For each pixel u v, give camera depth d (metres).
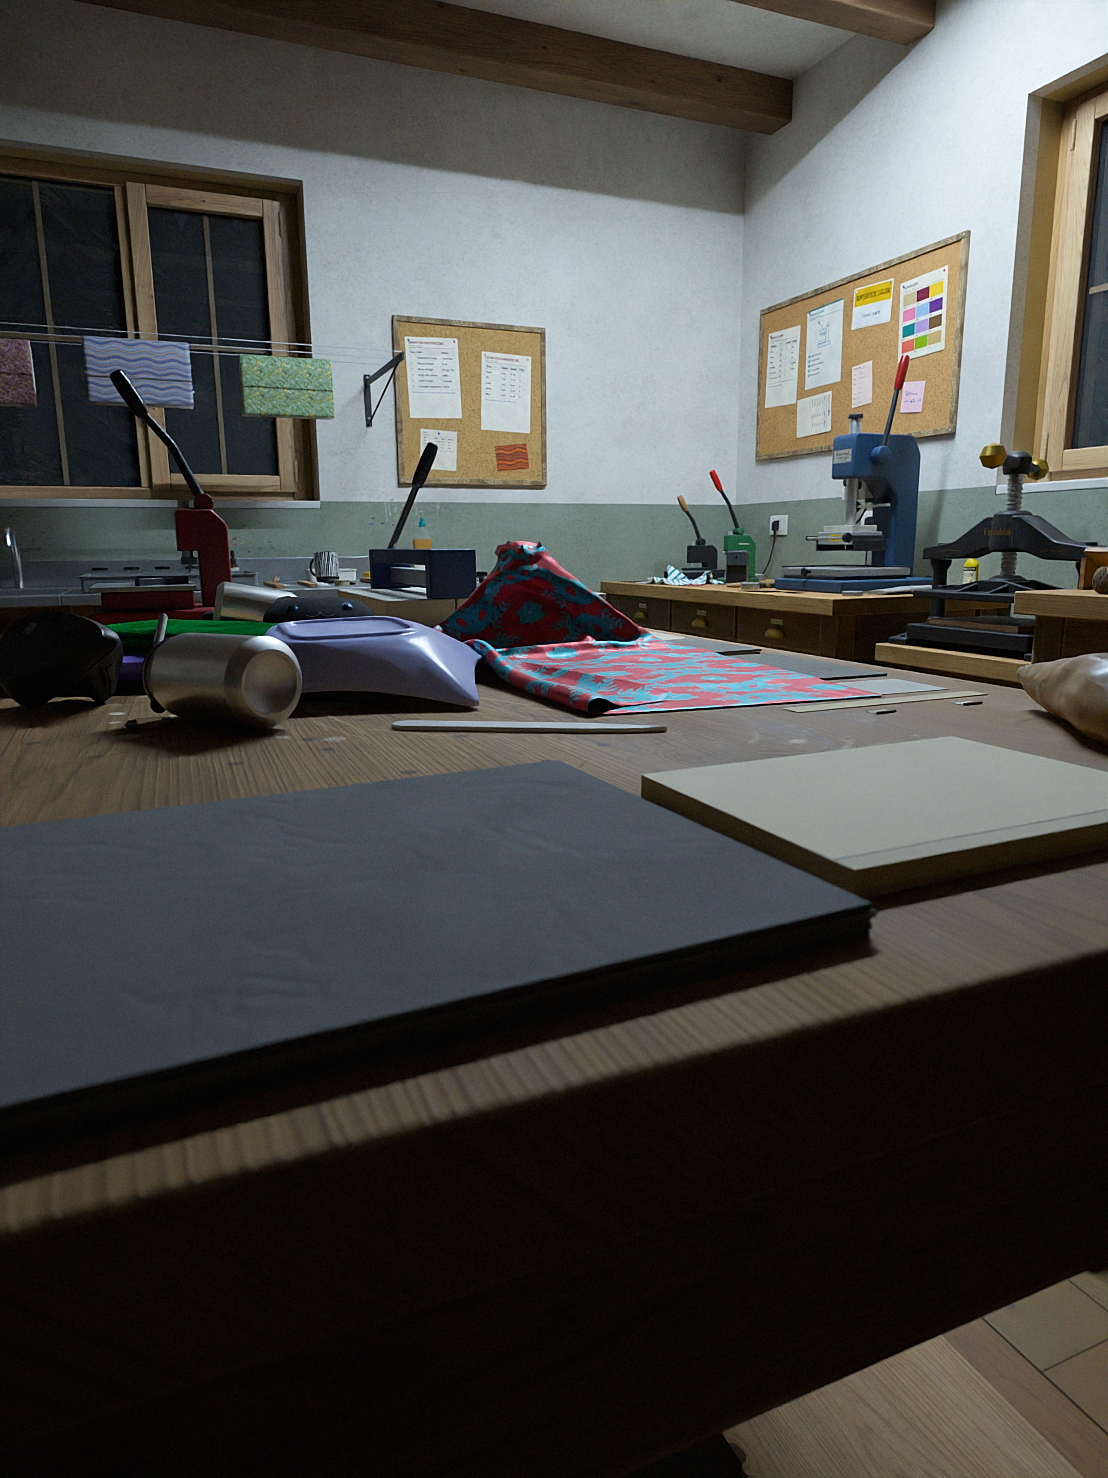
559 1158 0.229
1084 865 0.378
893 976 0.283
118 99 3.059
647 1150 0.239
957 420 3.056
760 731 0.652
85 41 2.997
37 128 2.988
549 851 0.365
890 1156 0.344
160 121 3.116
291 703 0.669
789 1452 0.826
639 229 3.839
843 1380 0.896
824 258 3.573
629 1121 0.235
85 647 0.729
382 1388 0.275
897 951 0.301
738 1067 0.246
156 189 3.250
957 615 2.906
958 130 2.956
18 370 2.812
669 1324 0.315
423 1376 0.279
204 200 3.313
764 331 3.930
